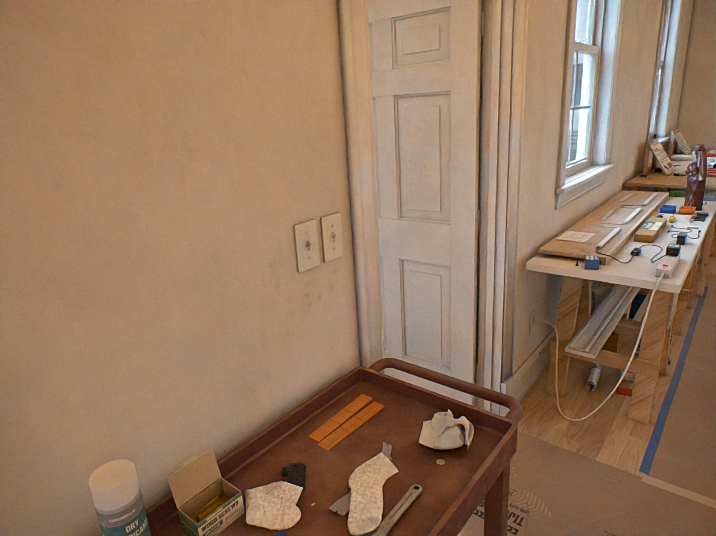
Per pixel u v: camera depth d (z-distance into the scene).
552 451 2.164
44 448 0.754
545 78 2.183
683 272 2.003
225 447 1.039
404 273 2.436
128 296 0.823
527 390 2.610
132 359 0.845
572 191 2.714
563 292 2.559
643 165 4.385
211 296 0.954
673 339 3.080
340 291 1.265
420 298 2.406
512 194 2.050
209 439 1.002
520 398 2.535
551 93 2.271
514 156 2.005
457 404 1.142
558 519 1.812
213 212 0.930
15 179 0.673
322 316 1.224
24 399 0.722
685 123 5.610
